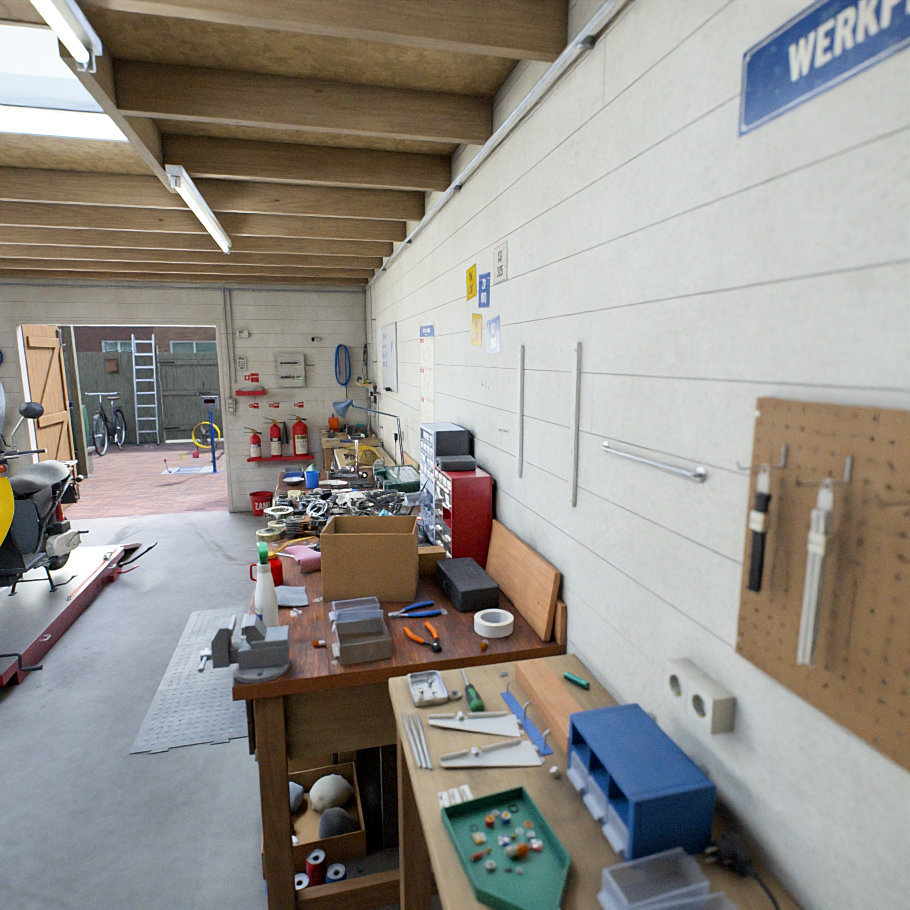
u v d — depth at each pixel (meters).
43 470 3.955
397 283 4.233
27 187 2.752
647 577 1.212
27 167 2.733
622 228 1.246
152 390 11.644
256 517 6.285
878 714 0.698
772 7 0.832
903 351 0.672
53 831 2.126
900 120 0.663
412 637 1.651
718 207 0.957
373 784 2.353
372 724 1.618
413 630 1.714
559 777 1.114
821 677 0.776
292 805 2.162
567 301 1.521
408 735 1.239
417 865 1.481
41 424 6.104
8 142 2.415
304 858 1.955
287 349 6.343
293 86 1.865
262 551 1.615
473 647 1.612
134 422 11.664
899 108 0.664
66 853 2.032
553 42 1.443
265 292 6.195
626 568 1.293
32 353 6.025
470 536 2.168
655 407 1.157
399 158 2.549
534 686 1.341
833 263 0.755
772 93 0.836
